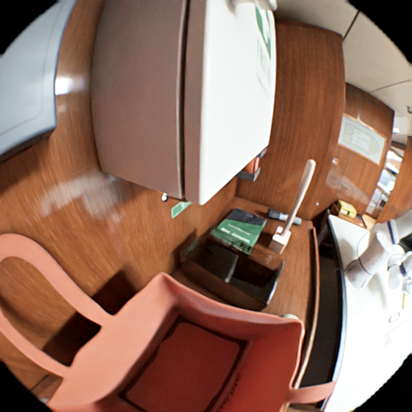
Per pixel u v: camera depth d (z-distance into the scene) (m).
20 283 0.054
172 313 0.260
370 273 0.334
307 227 0.576
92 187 0.140
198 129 0.064
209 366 0.183
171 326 0.266
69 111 0.080
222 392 0.123
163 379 0.146
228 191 0.652
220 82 0.058
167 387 0.129
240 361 0.190
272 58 0.165
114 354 0.097
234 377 0.152
